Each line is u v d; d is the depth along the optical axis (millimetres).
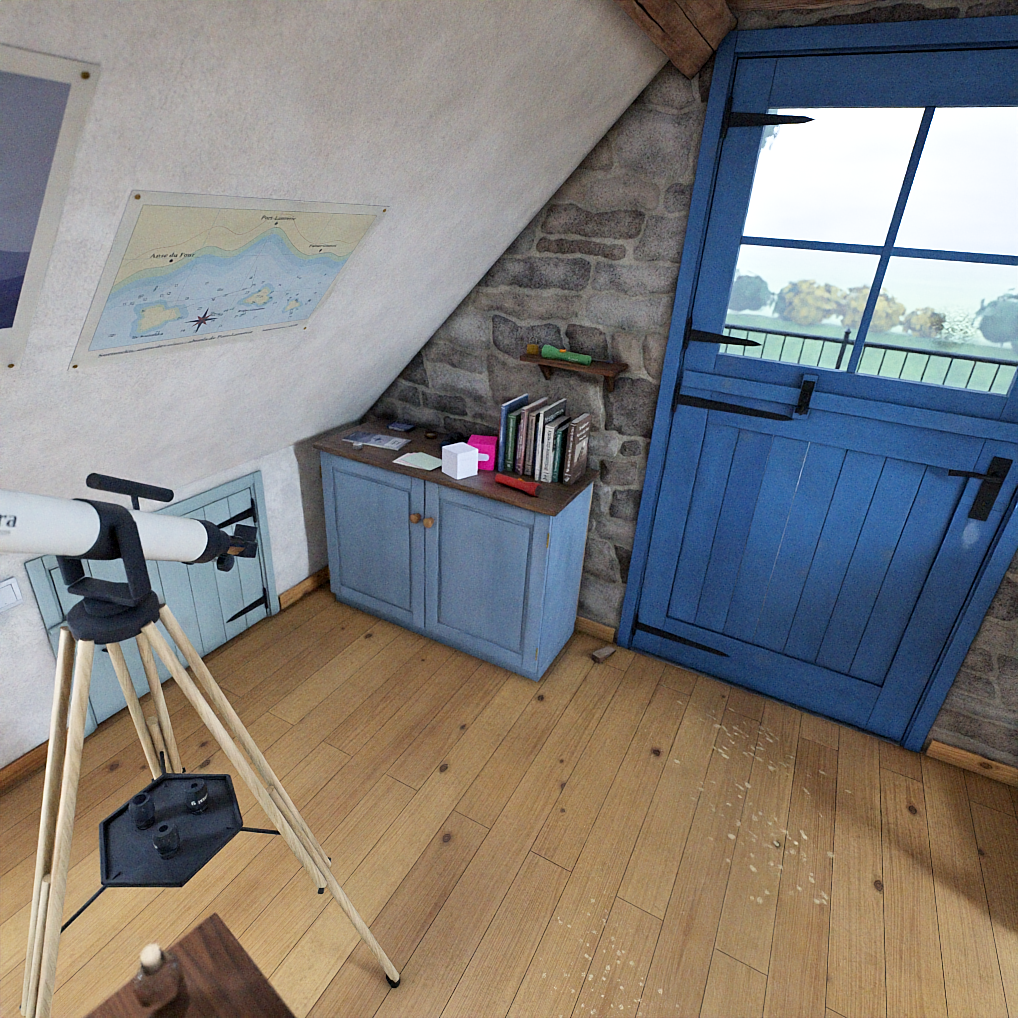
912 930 1563
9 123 723
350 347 1979
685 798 1879
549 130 1618
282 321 1545
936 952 1518
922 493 1830
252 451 2199
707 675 2389
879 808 1888
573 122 1669
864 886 1660
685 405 2055
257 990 642
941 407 1722
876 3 1489
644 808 1839
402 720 2094
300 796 1807
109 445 1506
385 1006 1348
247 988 643
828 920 1573
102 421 1395
